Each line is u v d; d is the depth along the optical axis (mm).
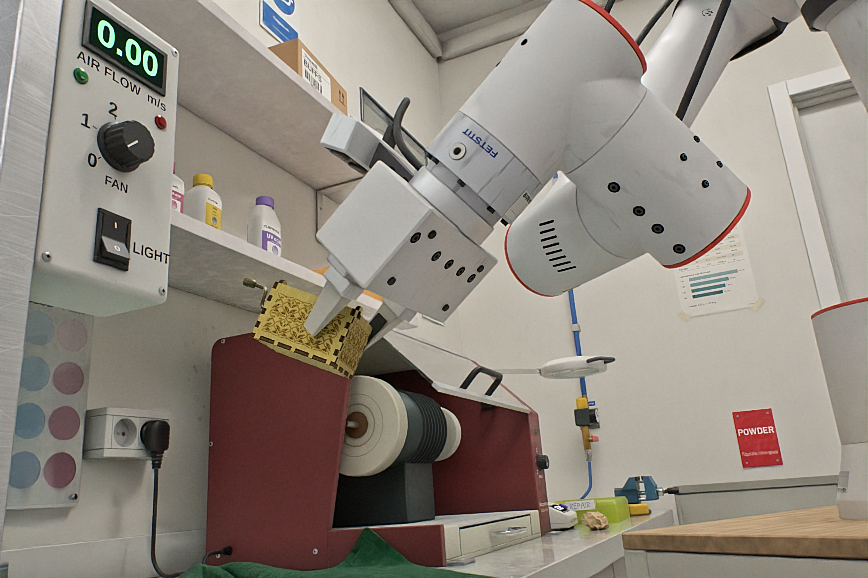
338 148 467
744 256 1957
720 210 442
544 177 447
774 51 2063
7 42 363
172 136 457
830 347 705
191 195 1022
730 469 1843
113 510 949
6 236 334
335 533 908
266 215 1204
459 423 1330
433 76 2521
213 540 989
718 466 1857
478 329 2257
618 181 442
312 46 1718
